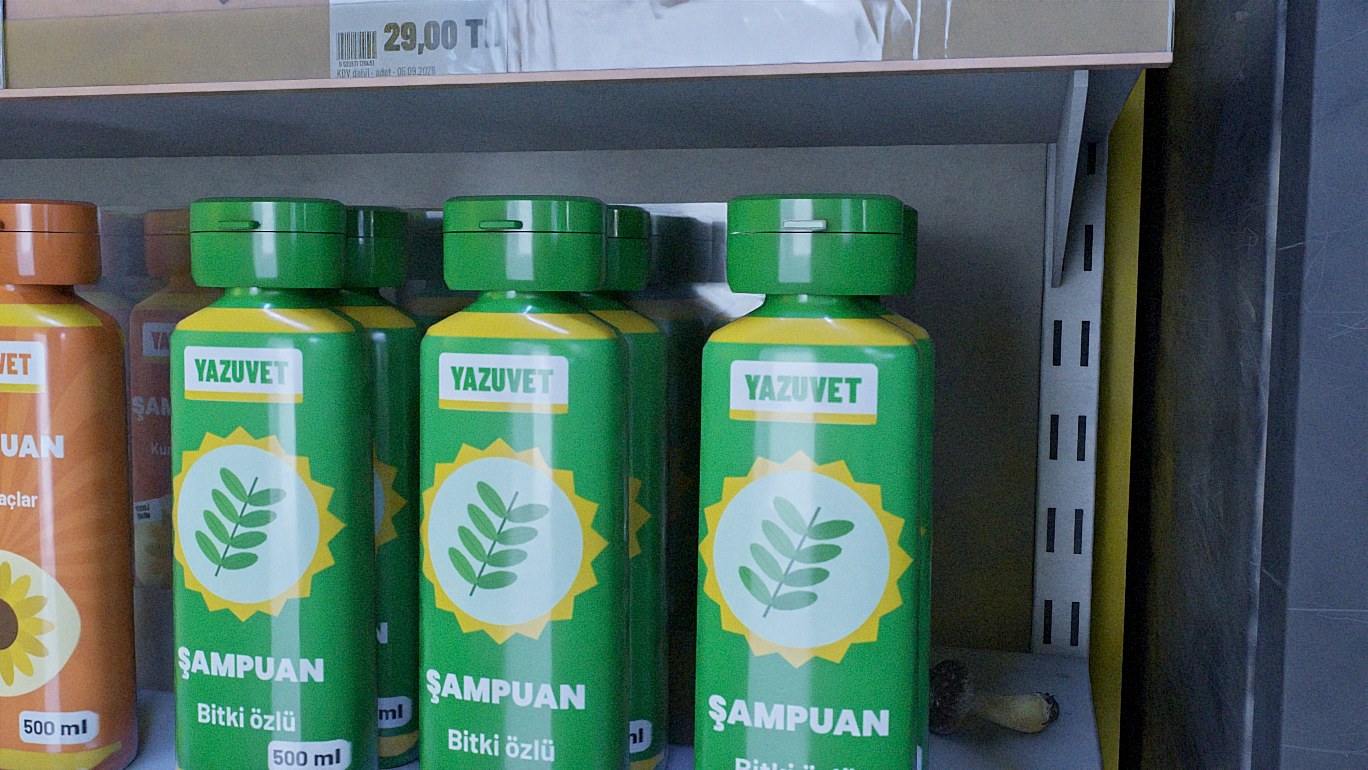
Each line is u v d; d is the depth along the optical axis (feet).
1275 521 1.193
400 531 1.710
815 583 1.378
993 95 1.672
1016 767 1.764
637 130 2.108
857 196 1.355
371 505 1.606
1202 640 1.638
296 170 2.661
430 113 1.916
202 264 1.548
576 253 1.440
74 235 1.635
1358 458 1.110
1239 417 1.409
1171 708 1.942
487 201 1.441
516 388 1.440
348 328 1.554
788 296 1.383
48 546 1.630
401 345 1.693
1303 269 1.111
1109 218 2.403
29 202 1.613
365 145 2.395
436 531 1.490
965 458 2.364
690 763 1.766
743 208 1.388
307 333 1.518
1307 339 1.113
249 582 1.547
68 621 1.638
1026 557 2.351
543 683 1.459
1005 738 1.876
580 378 1.430
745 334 1.384
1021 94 1.661
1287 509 1.141
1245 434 1.367
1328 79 1.093
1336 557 1.120
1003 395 2.339
